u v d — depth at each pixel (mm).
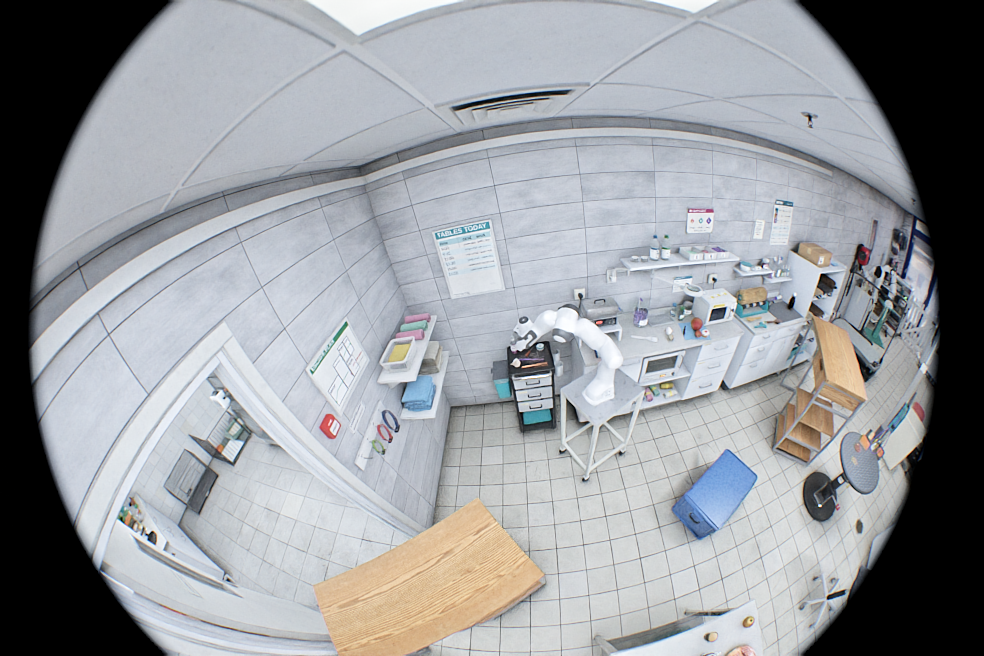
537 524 1711
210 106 166
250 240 740
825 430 878
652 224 1705
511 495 1972
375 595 740
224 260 624
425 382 1862
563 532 1605
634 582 1111
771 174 1207
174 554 674
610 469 1937
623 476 1846
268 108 292
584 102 934
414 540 981
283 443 827
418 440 1996
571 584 1246
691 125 1201
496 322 2287
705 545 1100
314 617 792
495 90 690
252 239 750
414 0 155
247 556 1422
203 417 2686
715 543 1071
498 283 2065
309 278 1094
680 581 971
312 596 1223
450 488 2125
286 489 2215
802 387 1630
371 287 1677
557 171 1567
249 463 2546
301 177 1010
